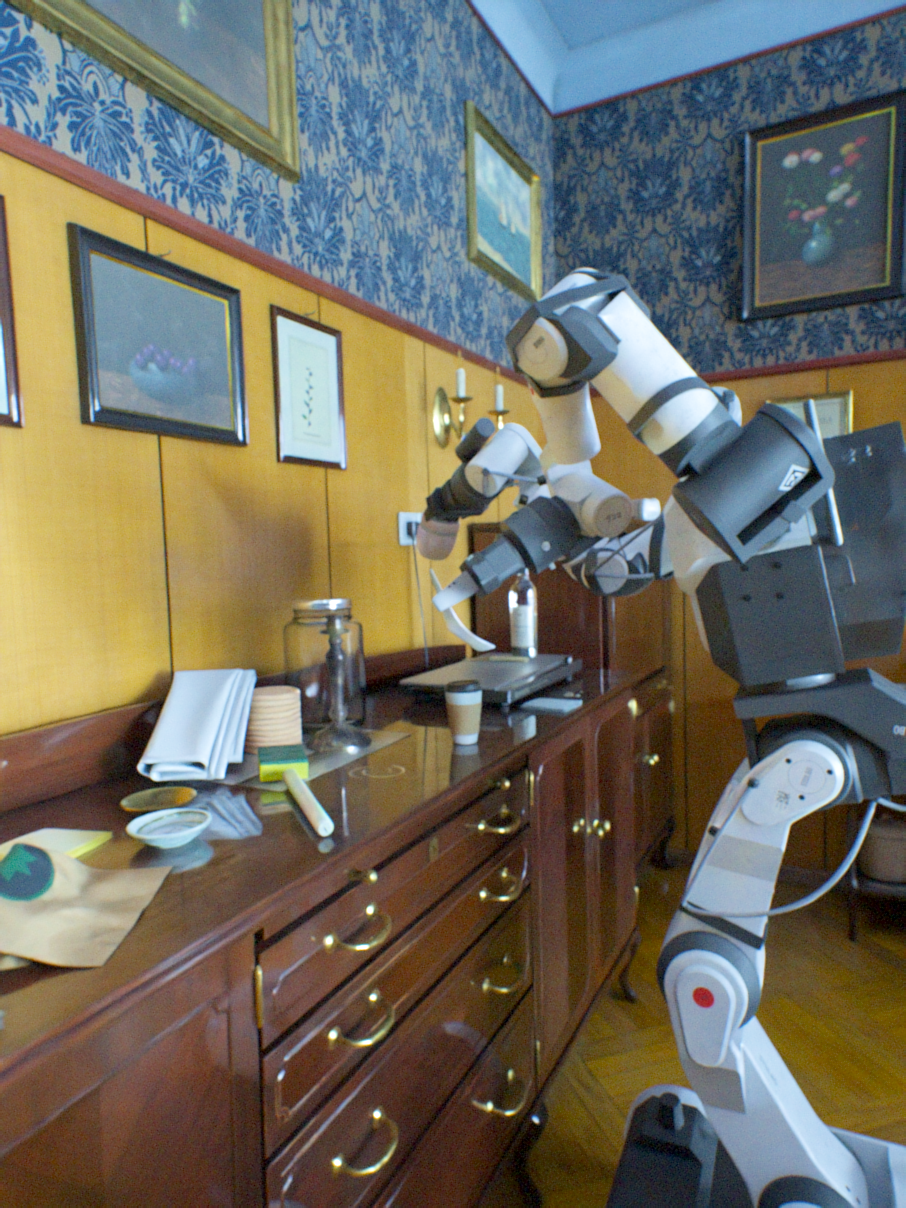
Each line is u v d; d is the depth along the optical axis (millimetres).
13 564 1156
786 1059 1940
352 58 1929
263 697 1356
